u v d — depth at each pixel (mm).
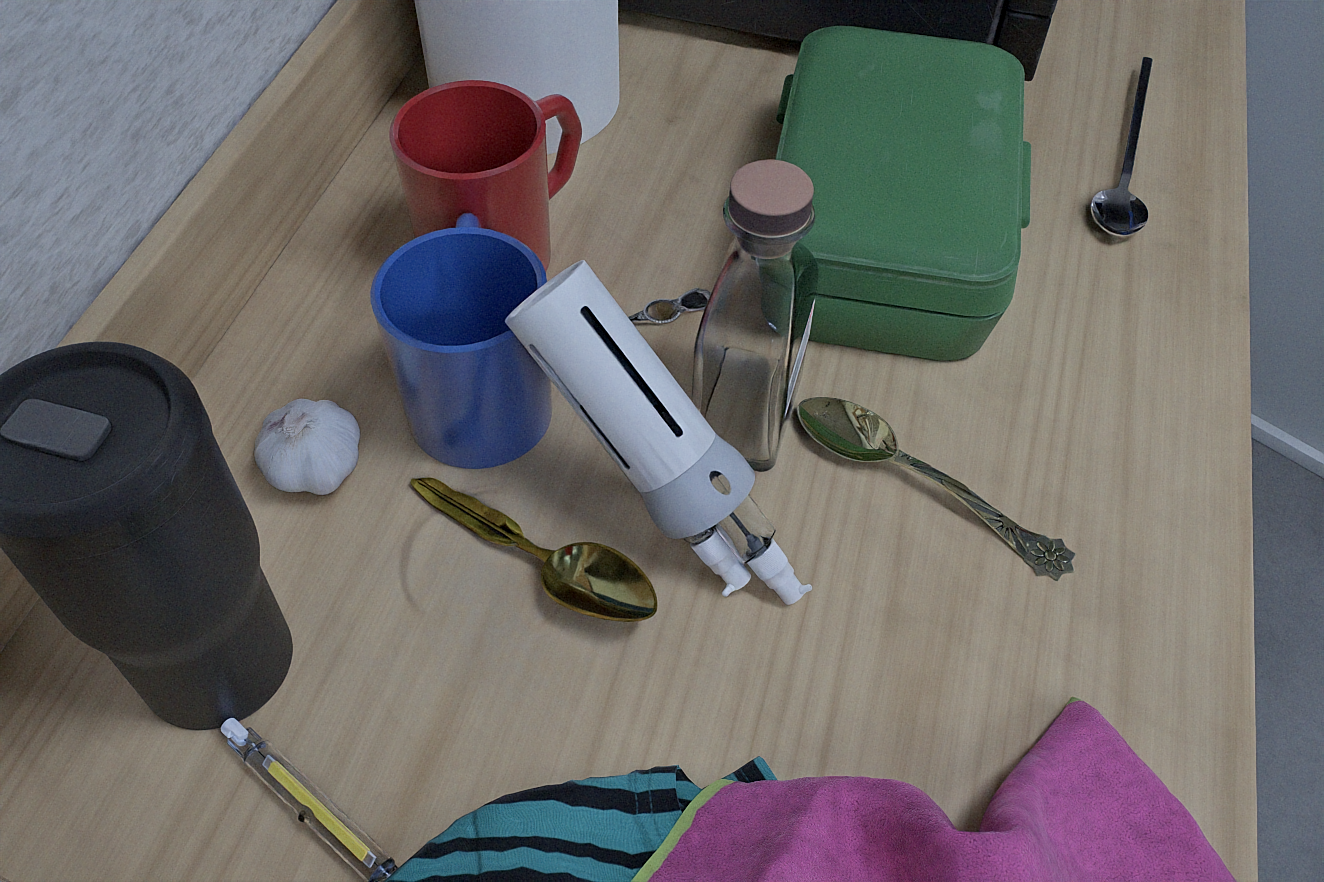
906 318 621
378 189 731
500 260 583
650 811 489
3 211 501
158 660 456
